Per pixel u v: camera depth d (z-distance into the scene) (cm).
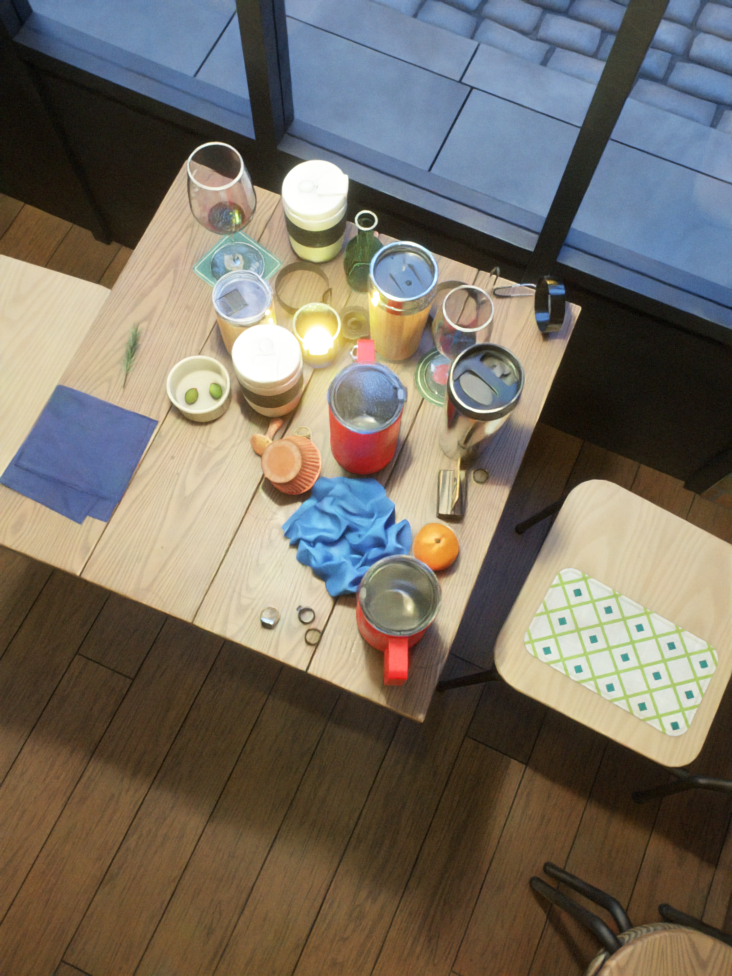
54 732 168.1
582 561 134.8
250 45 120.6
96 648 173.2
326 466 106.8
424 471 106.8
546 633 130.9
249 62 123.8
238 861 161.6
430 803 165.3
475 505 105.6
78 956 156.4
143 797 164.7
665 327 140.0
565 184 118.1
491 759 168.1
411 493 105.9
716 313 131.6
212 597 101.3
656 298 132.2
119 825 163.1
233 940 157.5
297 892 160.2
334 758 167.5
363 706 170.6
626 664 129.7
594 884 161.6
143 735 168.2
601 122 105.9
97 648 173.2
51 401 108.2
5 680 171.0
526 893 160.9
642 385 158.7
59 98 157.3
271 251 116.2
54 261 200.6
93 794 164.7
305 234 107.6
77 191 184.1
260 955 156.9
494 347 90.8
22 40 144.9
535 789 166.6
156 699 170.3
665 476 187.1
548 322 113.5
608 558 135.0
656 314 135.4
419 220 139.8
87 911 158.6
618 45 95.4
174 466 106.4
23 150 181.5
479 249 142.4
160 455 106.8
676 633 131.4
